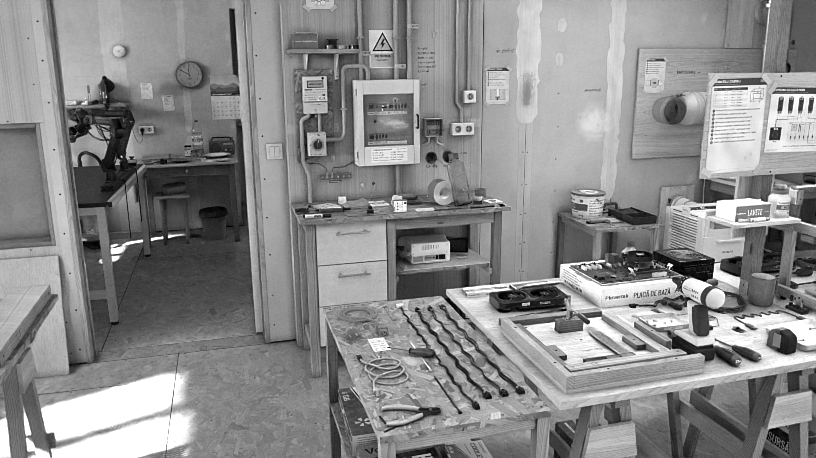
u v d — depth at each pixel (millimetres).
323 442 2857
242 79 3656
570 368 1639
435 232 3889
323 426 2983
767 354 1819
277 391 3306
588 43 3982
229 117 6404
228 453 2778
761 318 2074
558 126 4053
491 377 1753
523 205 4112
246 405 3171
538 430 1594
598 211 4000
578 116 4075
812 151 2199
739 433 2443
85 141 6111
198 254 5695
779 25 2063
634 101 4155
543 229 4189
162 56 6123
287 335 3897
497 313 2144
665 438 2854
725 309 2125
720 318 2079
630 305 2177
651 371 1670
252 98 3538
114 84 5817
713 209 3962
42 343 3448
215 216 6078
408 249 3596
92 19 5897
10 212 3474
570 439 2482
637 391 1635
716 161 2102
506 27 3824
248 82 3590
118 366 3587
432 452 1884
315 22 3441
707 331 1773
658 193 4357
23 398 2287
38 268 3425
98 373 3505
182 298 4628
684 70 4179
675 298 2228
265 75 3531
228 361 3643
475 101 3722
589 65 4017
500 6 3786
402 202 3361
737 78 2053
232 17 7228
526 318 2047
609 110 4121
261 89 3542
